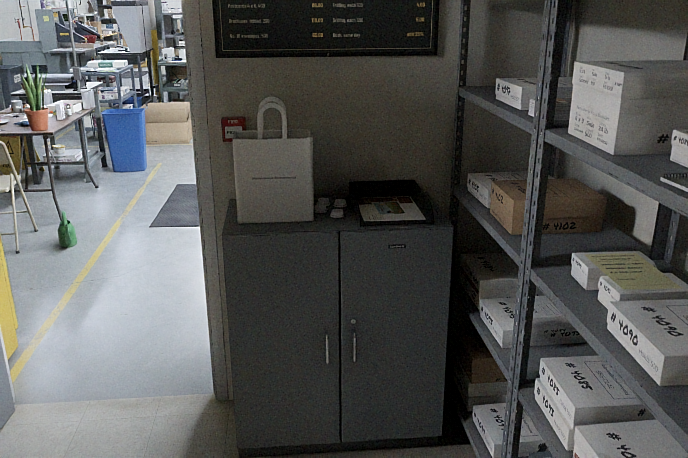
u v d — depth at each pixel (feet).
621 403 5.193
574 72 4.987
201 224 8.354
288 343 7.431
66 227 14.342
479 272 7.797
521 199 6.438
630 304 4.574
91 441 8.382
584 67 4.815
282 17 7.510
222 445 8.295
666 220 5.793
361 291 7.297
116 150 21.021
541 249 6.156
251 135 7.443
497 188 6.898
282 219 7.327
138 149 21.113
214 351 8.950
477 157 8.356
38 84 15.405
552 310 6.780
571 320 4.941
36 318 11.610
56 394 9.380
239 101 7.829
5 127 15.938
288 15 7.509
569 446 5.297
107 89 26.597
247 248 6.993
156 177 20.687
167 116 24.988
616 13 6.883
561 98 5.919
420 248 7.188
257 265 7.071
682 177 3.811
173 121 25.125
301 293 7.234
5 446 8.296
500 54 7.938
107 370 9.978
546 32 5.182
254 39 7.562
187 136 25.393
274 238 6.984
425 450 8.186
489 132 8.258
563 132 5.179
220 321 8.794
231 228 7.147
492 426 7.667
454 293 8.991
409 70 7.898
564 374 5.598
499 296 7.679
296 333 7.398
